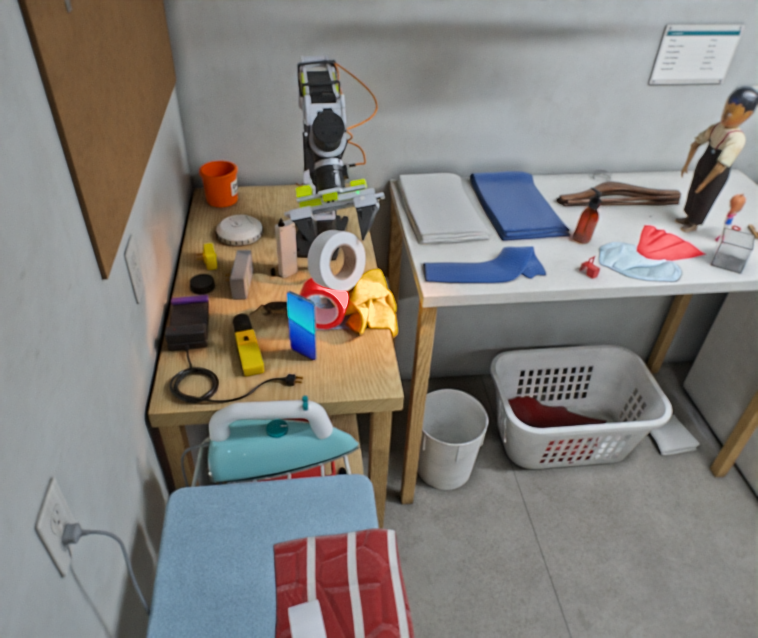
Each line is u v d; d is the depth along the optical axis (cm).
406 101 182.2
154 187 140.8
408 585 189.6
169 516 106.6
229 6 160.9
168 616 93.8
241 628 92.8
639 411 246.3
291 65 172.0
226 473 112.3
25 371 71.5
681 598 188.9
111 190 104.8
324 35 168.1
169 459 131.8
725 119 158.6
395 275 214.4
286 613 94.4
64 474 81.3
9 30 71.8
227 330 140.3
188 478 136.6
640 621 183.3
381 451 138.4
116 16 113.2
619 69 183.5
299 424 115.4
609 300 241.6
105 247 100.0
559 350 232.1
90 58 97.3
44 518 73.3
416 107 183.7
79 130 90.7
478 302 155.1
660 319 251.4
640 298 242.8
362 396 126.2
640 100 190.5
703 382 242.0
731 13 176.9
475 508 210.7
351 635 92.2
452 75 178.9
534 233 172.0
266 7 162.1
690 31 178.1
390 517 207.2
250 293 150.8
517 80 182.1
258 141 184.7
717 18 177.4
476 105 185.5
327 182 121.4
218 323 142.1
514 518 208.2
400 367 251.6
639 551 200.4
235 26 164.1
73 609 82.0
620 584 191.7
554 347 254.6
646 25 176.3
